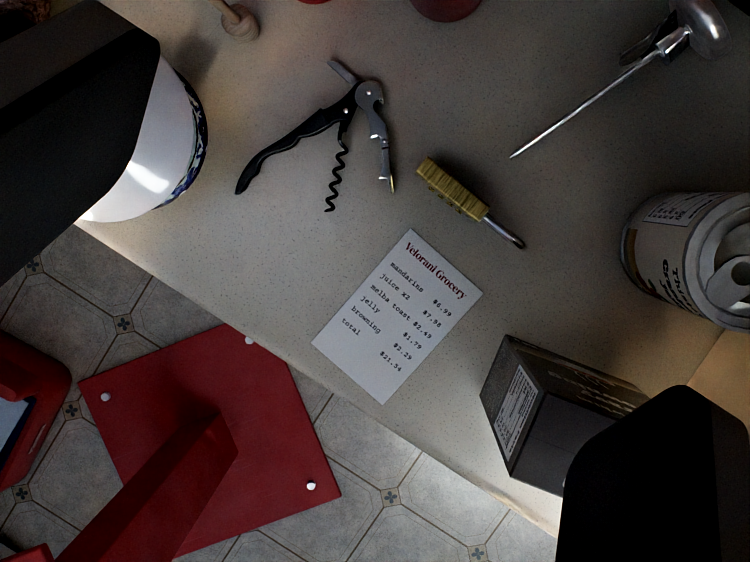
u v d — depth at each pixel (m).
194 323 1.433
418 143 0.469
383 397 0.491
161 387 1.441
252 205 0.479
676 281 0.381
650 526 0.066
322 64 0.465
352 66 0.464
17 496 1.500
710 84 0.455
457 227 0.475
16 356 1.388
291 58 0.465
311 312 0.487
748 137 0.459
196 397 1.440
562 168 0.467
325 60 0.465
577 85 0.459
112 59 0.061
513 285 0.478
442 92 0.464
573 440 0.346
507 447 0.372
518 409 0.379
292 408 1.434
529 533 1.458
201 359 1.429
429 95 0.464
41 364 1.408
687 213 0.385
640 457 0.074
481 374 0.487
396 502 1.463
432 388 0.490
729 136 0.459
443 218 0.474
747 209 0.361
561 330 0.481
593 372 0.483
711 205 0.368
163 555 1.011
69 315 1.443
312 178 0.475
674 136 0.461
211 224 0.482
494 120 0.465
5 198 0.057
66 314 1.443
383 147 0.457
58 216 0.070
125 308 1.436
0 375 1.300
